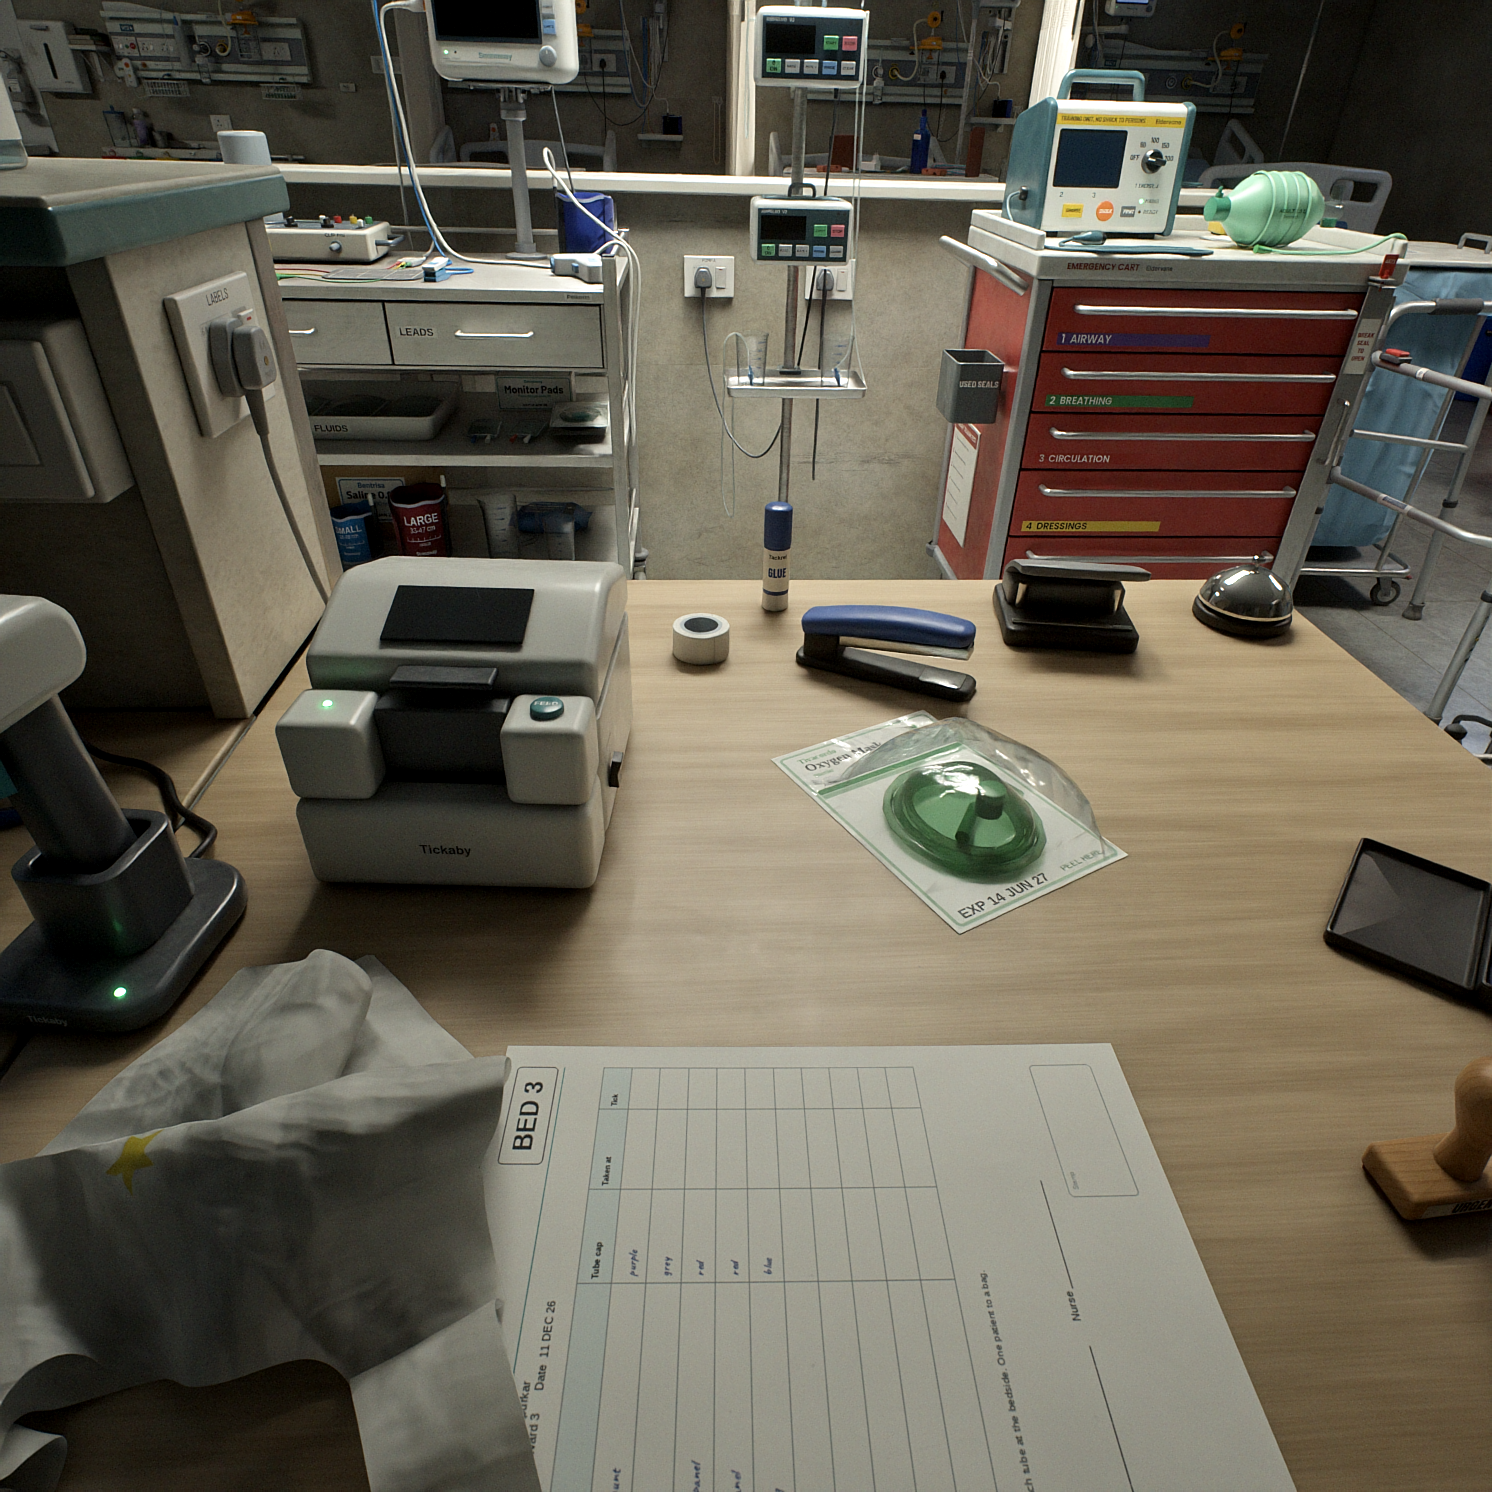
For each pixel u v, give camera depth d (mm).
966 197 2186
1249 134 6258
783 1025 481
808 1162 418
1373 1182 417
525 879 546
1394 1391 348
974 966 518
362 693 524
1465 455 2401
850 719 728
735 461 2517
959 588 938
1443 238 5399
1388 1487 324
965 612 892
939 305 2337
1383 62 5846
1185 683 789
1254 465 1982
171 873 498
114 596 665
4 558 646
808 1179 411
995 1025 485
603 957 517
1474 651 2500
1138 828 624
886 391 2442
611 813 623
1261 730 730
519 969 508
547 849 534
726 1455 326
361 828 527
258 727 697
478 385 2373
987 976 512
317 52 5726
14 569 651
